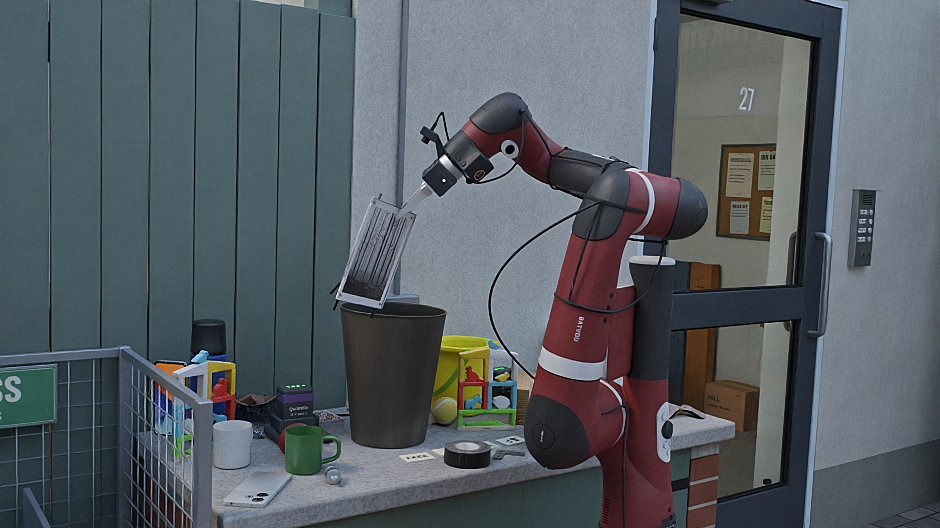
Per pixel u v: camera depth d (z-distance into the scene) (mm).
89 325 1892
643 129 2780
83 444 1908
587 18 2604
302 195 2150
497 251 2495
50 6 1792
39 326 1840
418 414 1916
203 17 1973
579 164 1677
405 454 1875
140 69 1907
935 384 3992
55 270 1844
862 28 3407
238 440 1730
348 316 1917
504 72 2450
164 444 1880
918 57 3654
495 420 2096
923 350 3902
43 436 1831
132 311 1945
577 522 2004
